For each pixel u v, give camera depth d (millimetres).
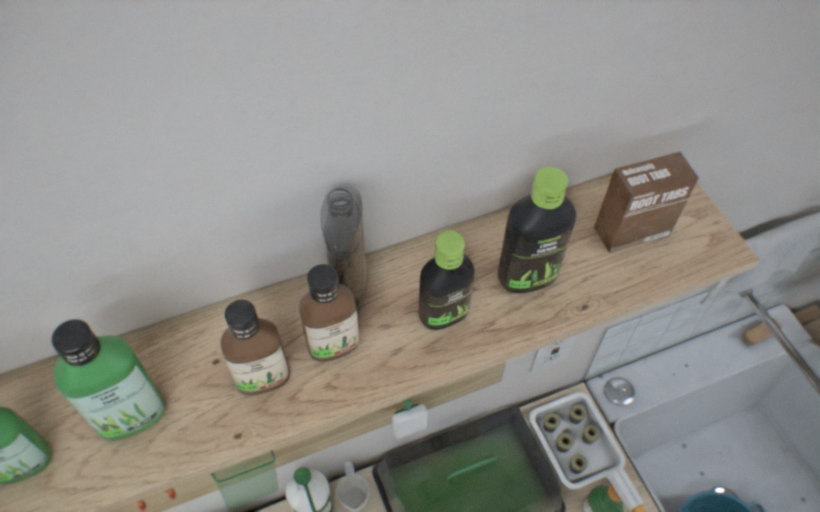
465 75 792
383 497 1497
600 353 1634
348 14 671
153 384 822
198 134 714
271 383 854
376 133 809
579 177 1040
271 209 841
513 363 1498
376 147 827
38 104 622
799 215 1465
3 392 870
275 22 648
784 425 1975
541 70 832
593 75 875
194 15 613
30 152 656
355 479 1567
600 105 927
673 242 993
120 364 739
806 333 1809
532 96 862
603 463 1584
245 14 630
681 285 955
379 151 834
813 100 1124
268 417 854
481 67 791
